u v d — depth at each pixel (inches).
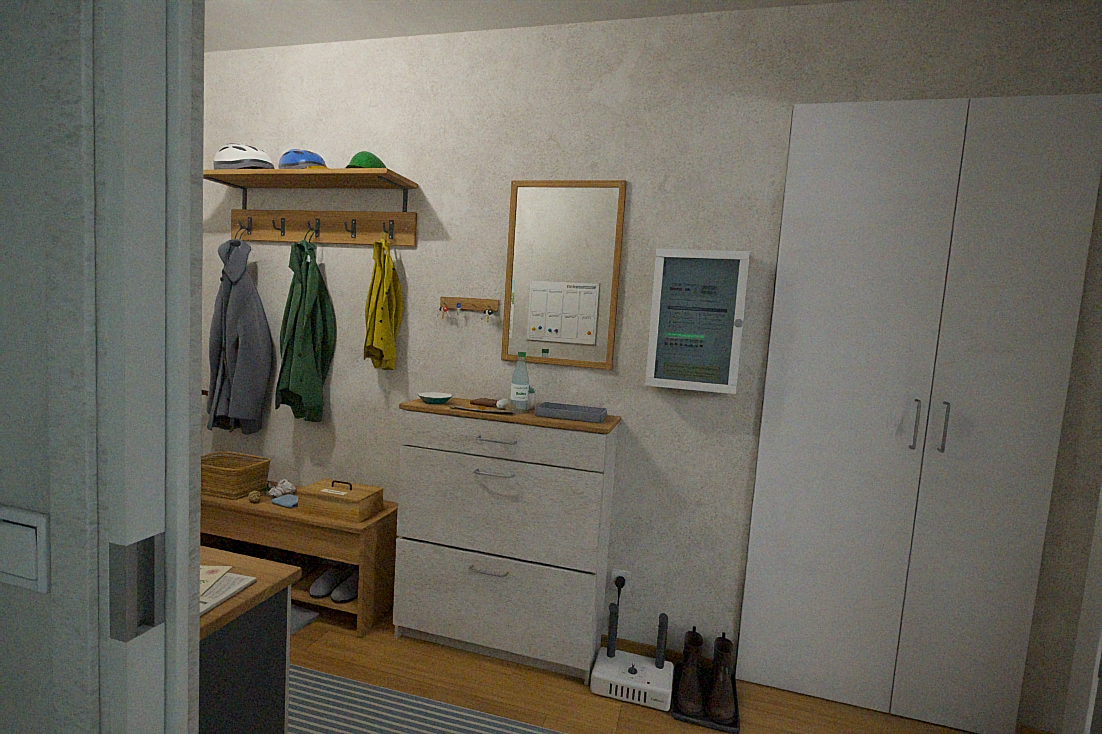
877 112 71.25
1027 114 66.99
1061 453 69.15
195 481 24.61
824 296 74.45
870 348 73.39
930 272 70.91
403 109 90.04
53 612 21.63
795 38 73.90
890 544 74.41
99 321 20.44
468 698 73.79
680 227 79.62
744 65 75.82
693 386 76.99
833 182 73.19
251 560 38.04
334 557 85.76
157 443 21.79
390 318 90.48
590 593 76.06
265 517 88.79
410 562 83.46
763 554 78.96
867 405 73.97
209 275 103.07
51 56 19.61
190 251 21.82
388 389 94.48
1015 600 70.94
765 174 76.08
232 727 33.11
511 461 77.87
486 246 87.84
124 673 21.42
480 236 87.99
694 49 77.41
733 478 80.09
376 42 90.50
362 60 91.41
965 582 72.32
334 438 98.14
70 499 20.93
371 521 86.27
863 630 76.09
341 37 90.81
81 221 19.78
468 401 88.07
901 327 72.24
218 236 101.87
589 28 81.10
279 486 96.66
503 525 78.88
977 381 70.36
